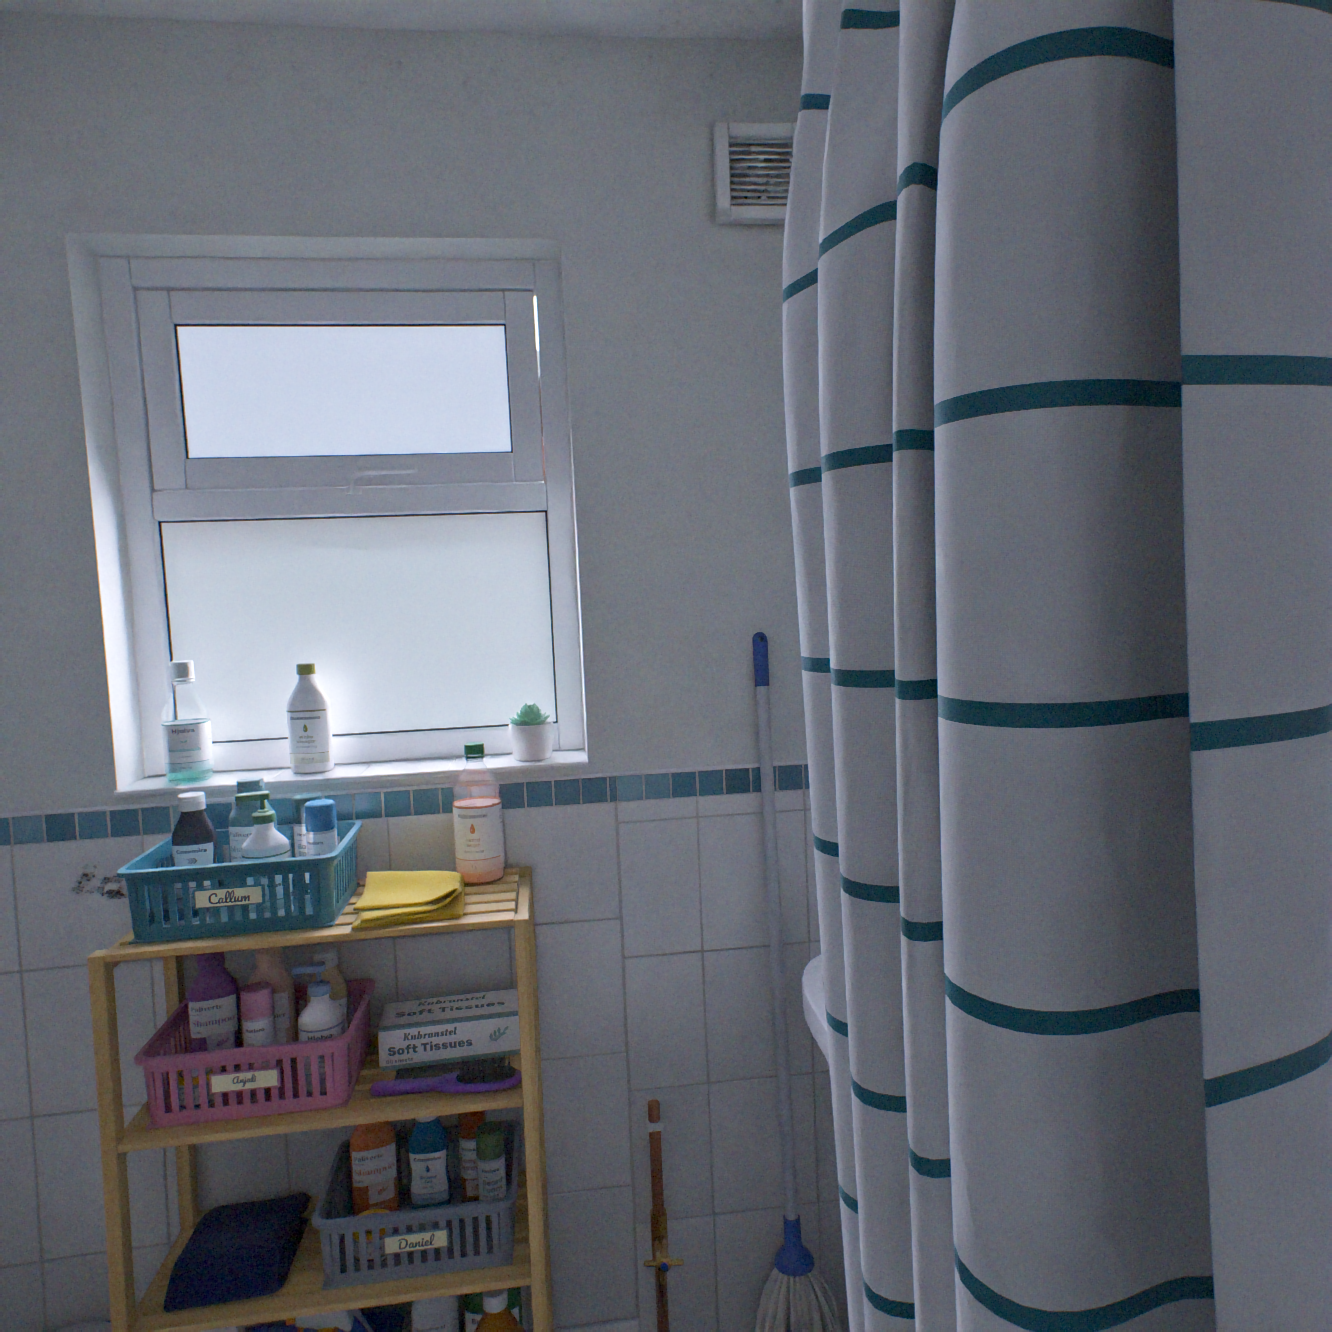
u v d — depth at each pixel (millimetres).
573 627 1927
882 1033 568
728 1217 1923
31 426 1681
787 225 659
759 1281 1939
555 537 1910
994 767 396
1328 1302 378
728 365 1812
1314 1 338
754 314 1811
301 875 1513
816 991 1506
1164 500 391
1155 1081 411
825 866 661
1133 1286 413
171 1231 1798
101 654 1719
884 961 563
